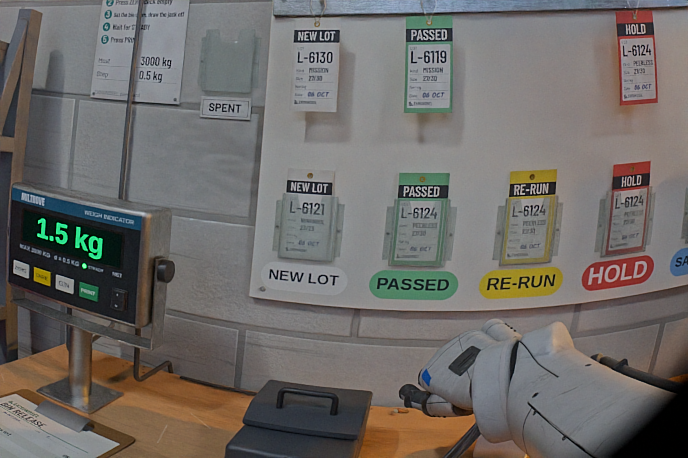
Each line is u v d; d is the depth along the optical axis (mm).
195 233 937
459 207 781
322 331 804
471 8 860
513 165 768
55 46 1165
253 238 899
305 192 872
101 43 1121
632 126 703
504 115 798
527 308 692
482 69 834
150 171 1004
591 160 717
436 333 735
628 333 592
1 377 670
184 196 966
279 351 816
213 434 604
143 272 677
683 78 682
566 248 688
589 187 705
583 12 791
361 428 470
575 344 630
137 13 1094
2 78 1021
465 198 782
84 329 695
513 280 706
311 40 912
